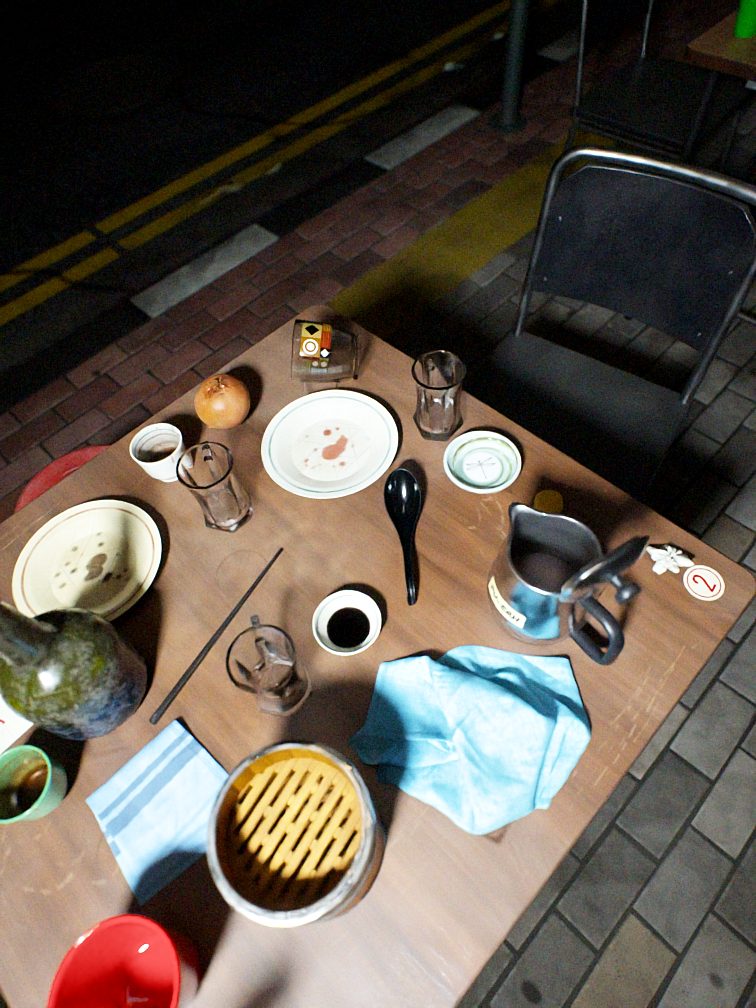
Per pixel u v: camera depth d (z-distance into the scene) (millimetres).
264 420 839
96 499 787
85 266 2305
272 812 502
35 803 543
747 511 1576
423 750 592
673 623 653
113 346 2059
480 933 519
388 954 516
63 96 3043
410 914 530
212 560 728
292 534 740
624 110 1750
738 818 1213
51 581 722
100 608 694
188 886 551
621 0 1740
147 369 1992
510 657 643
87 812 589
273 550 730
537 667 634
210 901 544
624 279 1111
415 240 2273
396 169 2527
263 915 437
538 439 793
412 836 561
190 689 647
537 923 1144
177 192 2536
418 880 543
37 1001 514
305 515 753
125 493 789
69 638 548
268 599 697
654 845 1198
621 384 1203
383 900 536
